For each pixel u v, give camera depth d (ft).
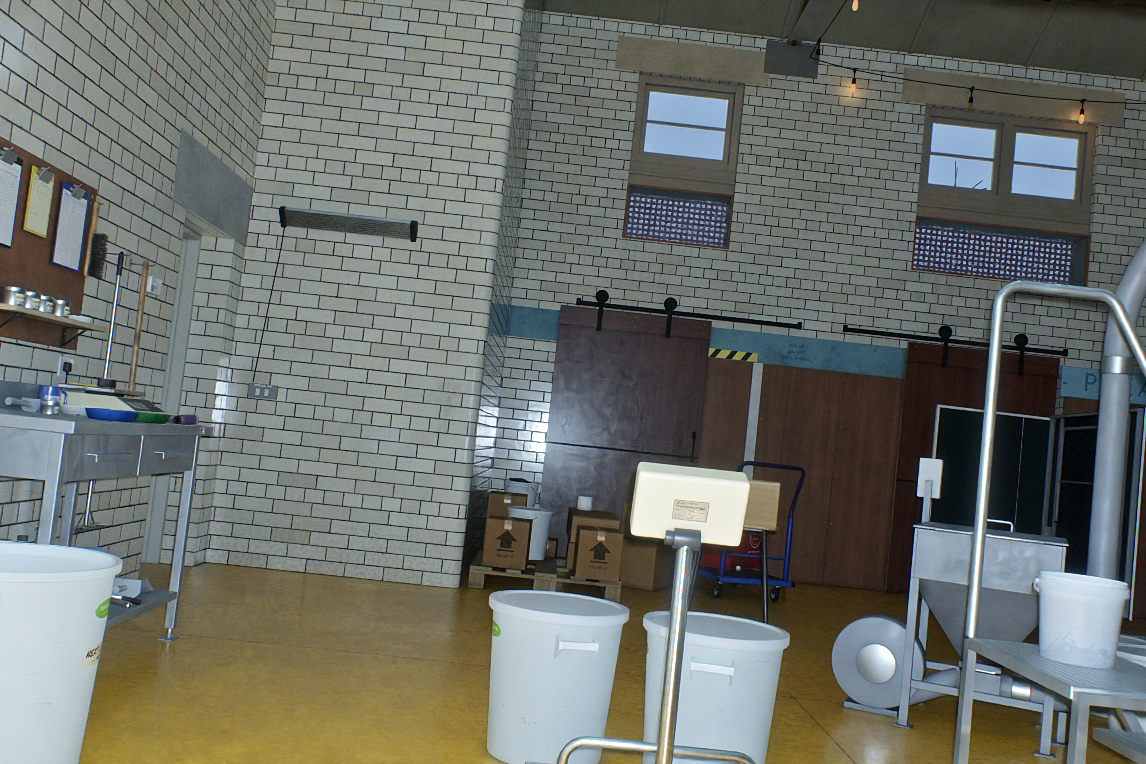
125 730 10.107
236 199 20.718
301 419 21.494
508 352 29.456
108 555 8.844
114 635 14.015
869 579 29.252
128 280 16.063
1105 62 29.905
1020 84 30.203
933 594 13.769
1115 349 13.703
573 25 30.027
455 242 21.770
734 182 29.988
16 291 12.149
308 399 21.520
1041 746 12.949
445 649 15.387
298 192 21.757
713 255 29.739
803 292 29.736
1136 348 9.109
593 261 29.655
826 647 19.106
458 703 12.428
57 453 10.333
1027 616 13.332
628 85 29.963
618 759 10.885
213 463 21.110
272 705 11.502
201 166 18.603
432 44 21.996
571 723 10.267
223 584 18.904
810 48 30.121
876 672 14.212
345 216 21.202
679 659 7.476
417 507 21.444
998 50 29.863
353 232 21.477
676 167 30.026
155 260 17.027
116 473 11.728
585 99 29.913
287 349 21.569
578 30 30.022
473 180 21.852
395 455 21.494
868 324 29.724
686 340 29.328
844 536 29.304
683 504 7.501
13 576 7.563
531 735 10.237
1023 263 30.893
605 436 29.127
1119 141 30.185
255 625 15.638
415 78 21.947
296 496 21.403
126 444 11.918
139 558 17.727
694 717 9.888
